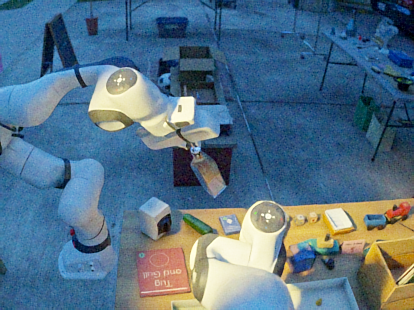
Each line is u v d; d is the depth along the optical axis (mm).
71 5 8076
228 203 2655
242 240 780
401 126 2961
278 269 669
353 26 3883
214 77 3418
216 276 504
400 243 1159
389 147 3299
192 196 2701
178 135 876
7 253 2131
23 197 2580
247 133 3445
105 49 5267
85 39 5700
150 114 780
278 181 2883
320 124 3664
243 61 5002
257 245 667
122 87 717
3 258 2093
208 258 577
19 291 1909
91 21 5705
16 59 4998
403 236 1417
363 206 1574
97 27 5865
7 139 920
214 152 2622
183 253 1335
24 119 825
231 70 4701
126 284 1205
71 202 979
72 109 3711
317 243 1347
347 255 1339
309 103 4055
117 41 5588
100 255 1190
